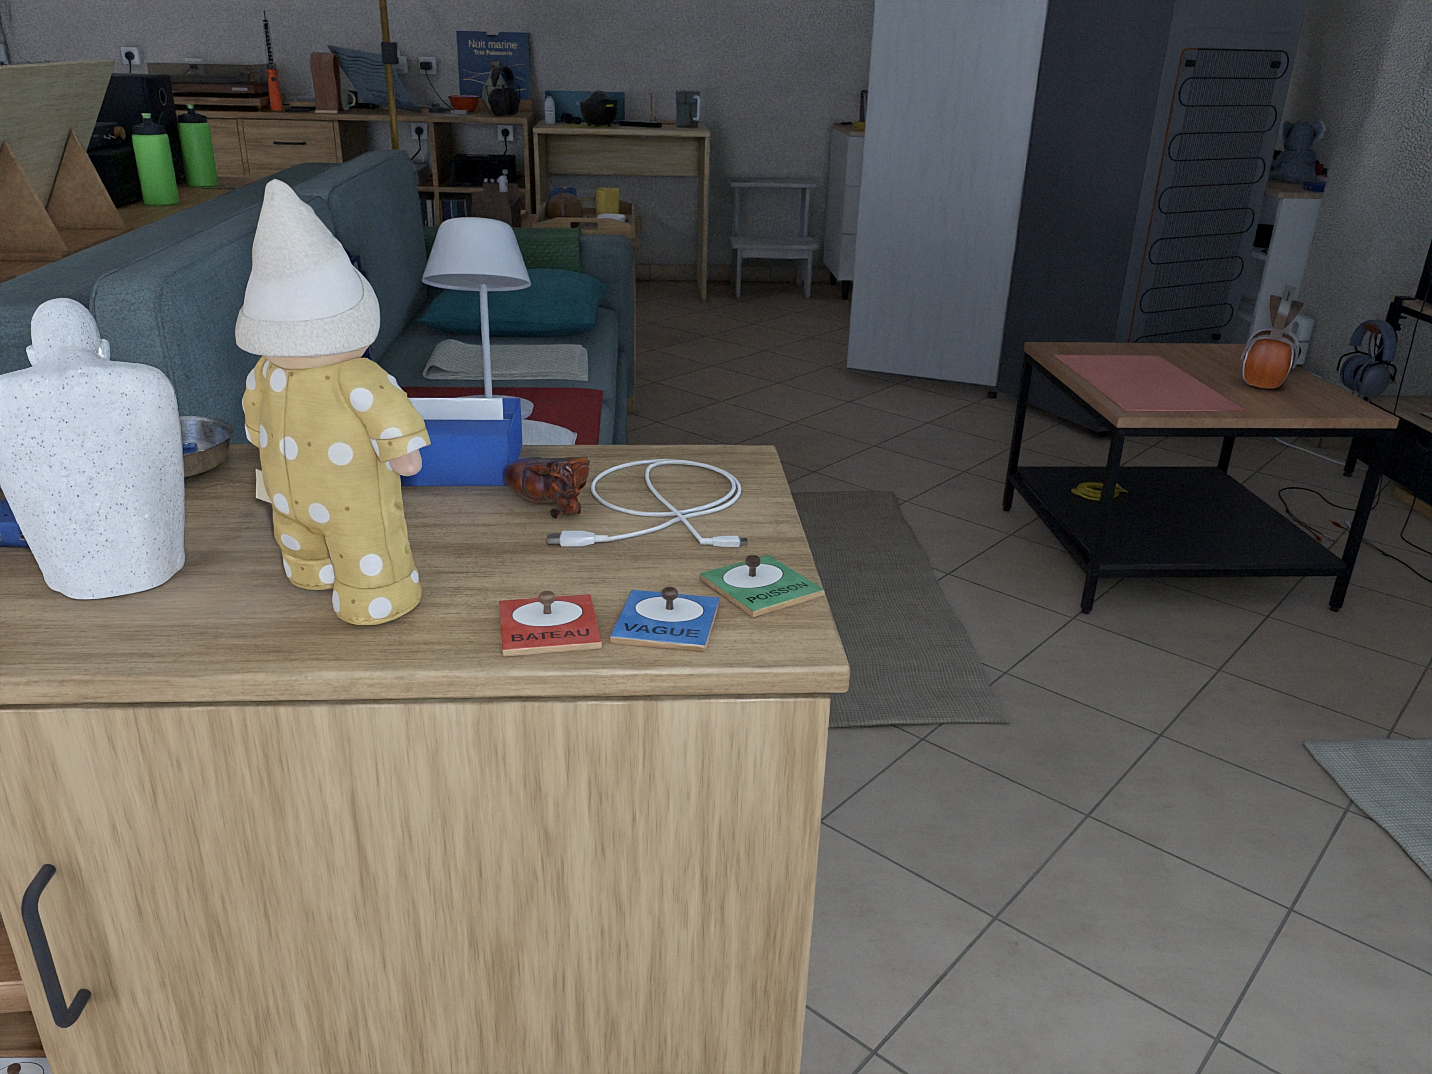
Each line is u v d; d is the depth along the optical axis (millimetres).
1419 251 3214
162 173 2437
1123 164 3164
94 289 1374
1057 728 2005
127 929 814
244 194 2306
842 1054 1353
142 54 4947
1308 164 3685
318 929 826
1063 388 2509
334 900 815
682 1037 897
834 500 2942
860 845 1702
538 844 806
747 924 851
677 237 5431
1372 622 2406
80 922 809
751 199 5378
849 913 1570
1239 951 1523
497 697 752
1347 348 3324
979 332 3746
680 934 851
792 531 962
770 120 5233
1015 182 3525
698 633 783
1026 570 2599
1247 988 1463
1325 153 3989
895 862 1669
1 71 1715
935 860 1676
